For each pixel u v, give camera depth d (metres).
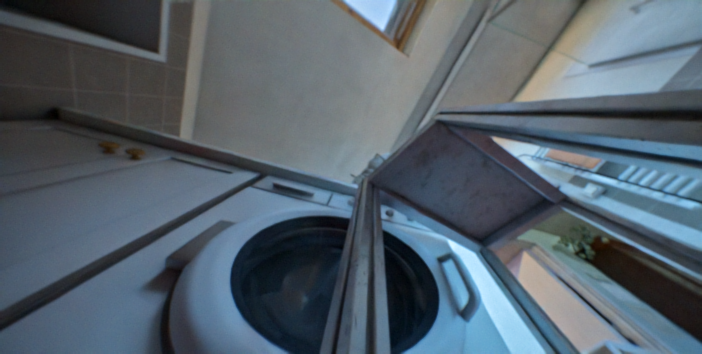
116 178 0.479
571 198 0.562
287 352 0.234
